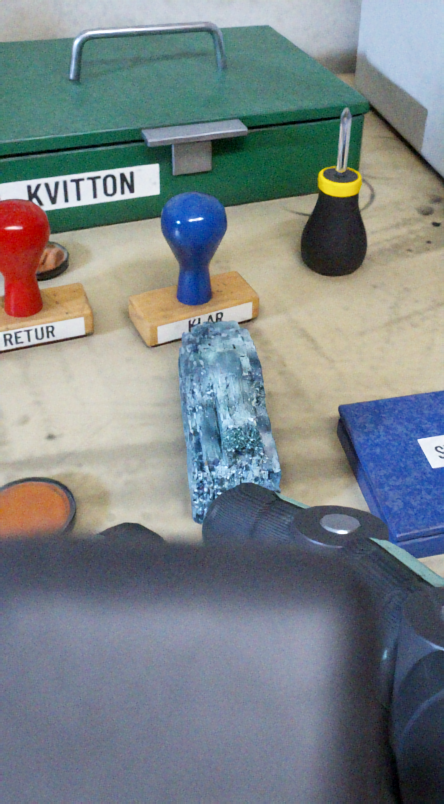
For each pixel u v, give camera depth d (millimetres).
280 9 733
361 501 334
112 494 329
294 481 341
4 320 391
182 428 362
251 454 307
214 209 389
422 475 325
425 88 586
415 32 592
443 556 314
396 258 495
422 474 326
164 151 494
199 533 315
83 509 321
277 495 196
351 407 356
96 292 445
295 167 540
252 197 537
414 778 115
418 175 594
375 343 423
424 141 596
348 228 460
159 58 581
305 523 180
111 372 391
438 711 122
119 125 478
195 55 591
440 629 141
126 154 485
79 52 527
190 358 346
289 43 629
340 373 401
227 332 367
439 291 468
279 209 537
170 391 382
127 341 411
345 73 788
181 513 323
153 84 537
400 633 144
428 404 361
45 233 377
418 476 325
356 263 470
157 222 513
